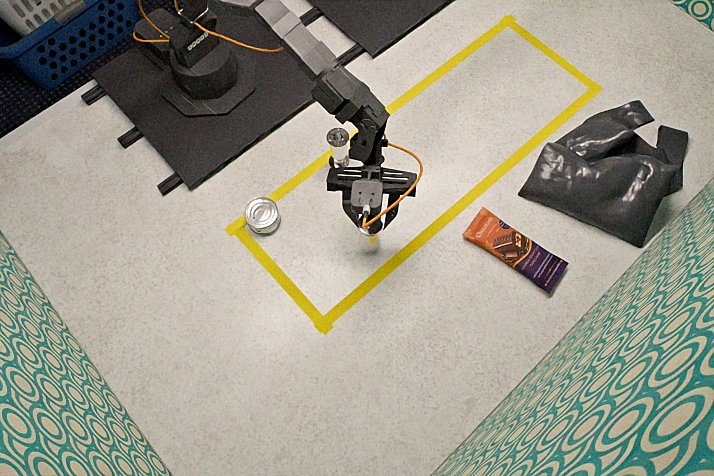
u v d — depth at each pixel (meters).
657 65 1.191
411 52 1.198
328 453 0.880
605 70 1.184
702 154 1.104
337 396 0.915
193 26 0.950
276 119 1.096
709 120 1.136
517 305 0.978
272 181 1.072
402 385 0.922
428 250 1.018
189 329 0.957
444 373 0.931
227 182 1.070
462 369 0.933
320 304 0.976
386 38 1.180
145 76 1.136
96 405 0.799
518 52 1.201
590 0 1.264
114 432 0.782
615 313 0.740
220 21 1.196
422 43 1.209
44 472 0.532
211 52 1.059
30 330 0.785
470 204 1.055
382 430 0.894
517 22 1.235
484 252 1.017
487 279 0.996
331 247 1.019
